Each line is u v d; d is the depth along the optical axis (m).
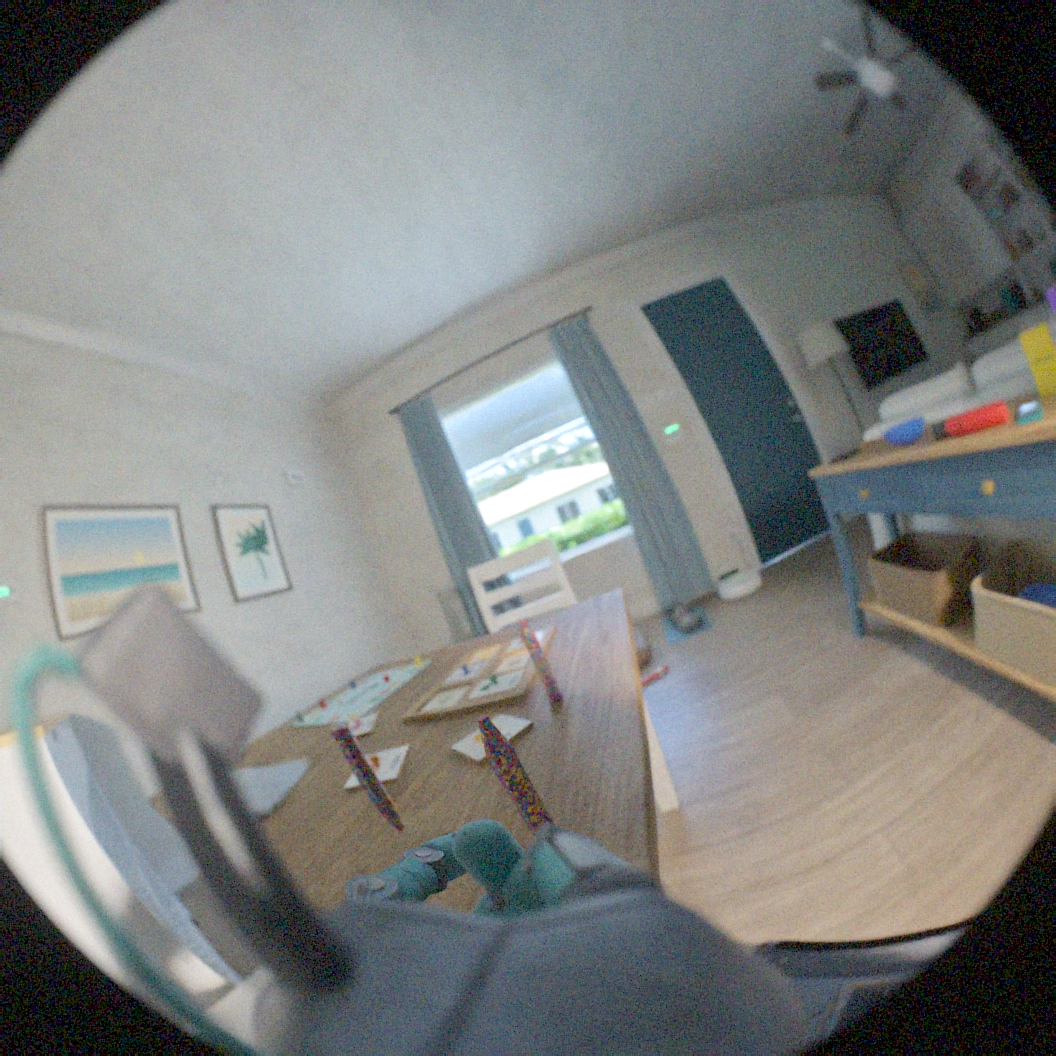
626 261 2.704
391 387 3.305
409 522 3.251
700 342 2.572
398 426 3.280
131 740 0.785
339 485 3.214
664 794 0.803
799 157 1.459
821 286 2.194
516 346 2.977
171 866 0.542
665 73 0.889
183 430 1.719
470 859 0.078
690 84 0.949
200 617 1.481
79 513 0.913
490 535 2.958
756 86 0.842
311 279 1.822
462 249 2.153
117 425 1.225
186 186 0.745
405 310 2.572
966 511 0.389
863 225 1.908
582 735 0.337
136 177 0.494
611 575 2.792
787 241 2.251
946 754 0.297
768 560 2.452
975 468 0.338
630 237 2.511
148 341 1.395
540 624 0.924
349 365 2.937
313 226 1.446
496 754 0.194
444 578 3.164
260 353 2.194
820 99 0.741
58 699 0.518
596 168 1.679
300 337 2.283
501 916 0.067
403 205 1.590
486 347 3.049
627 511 2.668
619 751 0.282
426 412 3.124
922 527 0.825
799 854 0.399
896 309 1.873
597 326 2.792
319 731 0.603
